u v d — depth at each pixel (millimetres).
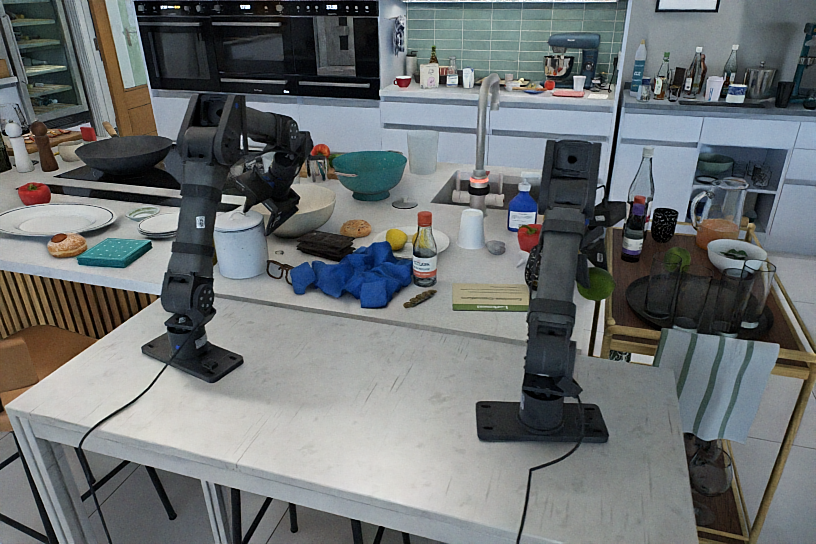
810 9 3449
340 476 784
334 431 863
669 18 3678
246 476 816
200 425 877
